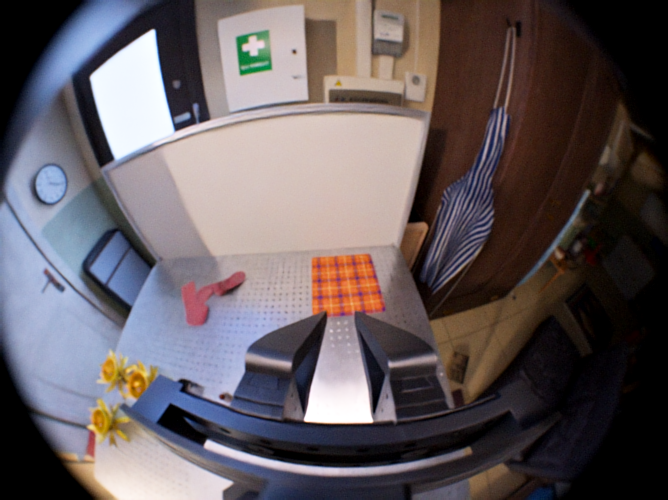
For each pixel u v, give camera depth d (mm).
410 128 494
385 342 72
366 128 496
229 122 428
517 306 1273
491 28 228
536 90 233
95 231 728
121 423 214
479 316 1281
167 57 416
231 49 414
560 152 360
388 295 658
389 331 85
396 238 813
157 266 759
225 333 549
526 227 647
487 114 433
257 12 327
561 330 787
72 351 365
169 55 413
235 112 701
